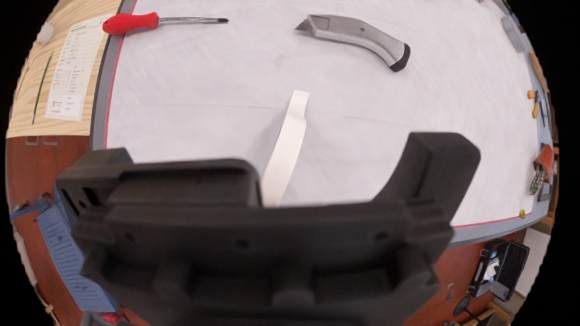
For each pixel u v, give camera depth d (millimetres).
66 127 272
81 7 249
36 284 1079
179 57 243
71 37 255
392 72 260
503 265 1200
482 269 1258
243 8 243
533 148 295
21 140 995
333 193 266
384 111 263
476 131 275
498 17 267
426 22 258
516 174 291
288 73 253
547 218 697
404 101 264
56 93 264
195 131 251
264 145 257
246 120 254
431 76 264
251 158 257
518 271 954
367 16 252
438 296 1316
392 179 62
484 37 266
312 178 263
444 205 52
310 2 247
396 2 253
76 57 262
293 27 249
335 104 259
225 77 249
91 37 262
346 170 265
